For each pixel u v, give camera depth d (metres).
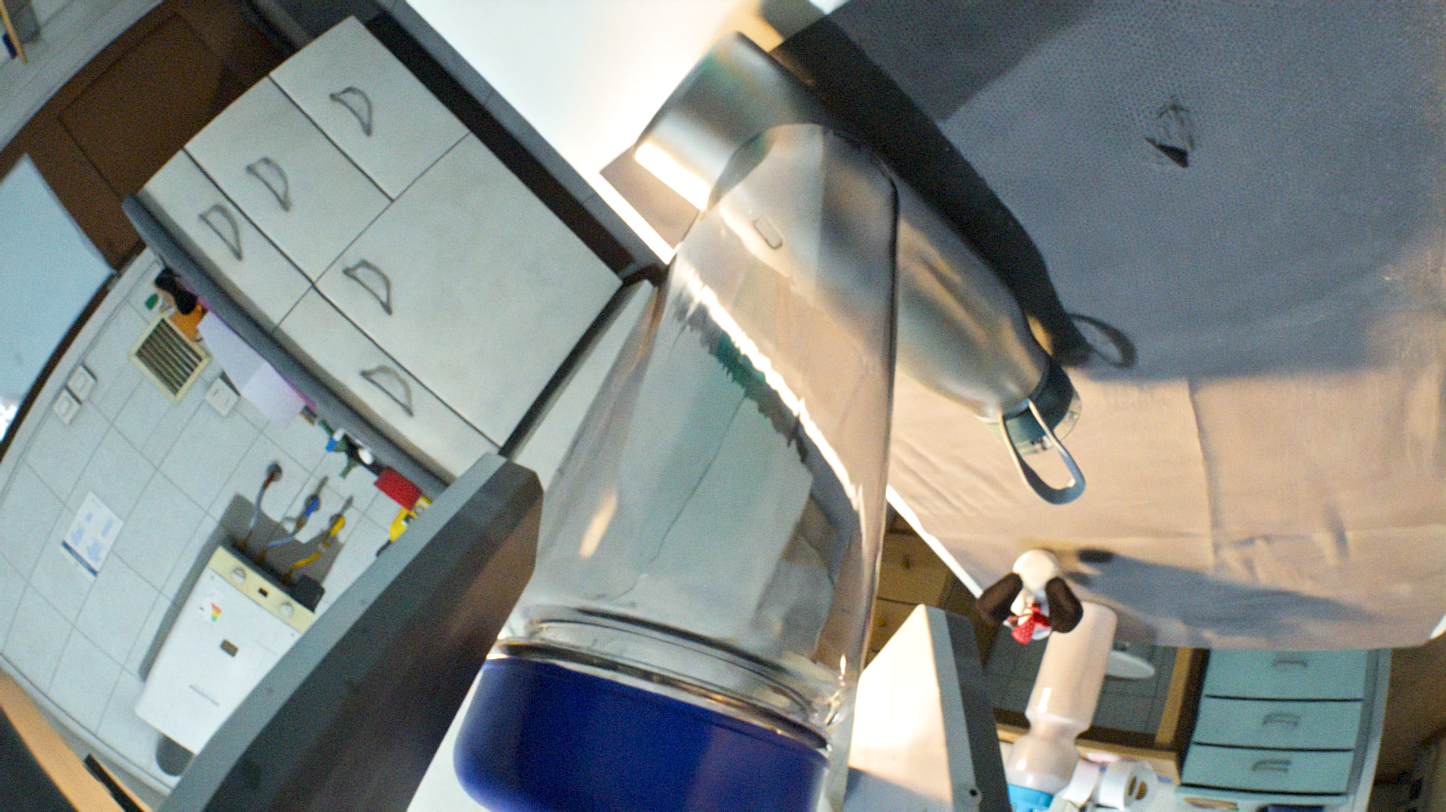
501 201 1.439
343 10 1.345
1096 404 0.318
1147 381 0.282
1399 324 0.153
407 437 1.244
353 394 1.172
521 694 0.068
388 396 1.192
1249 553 0.336
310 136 1.122
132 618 1.045
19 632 0.744
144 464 1.149
